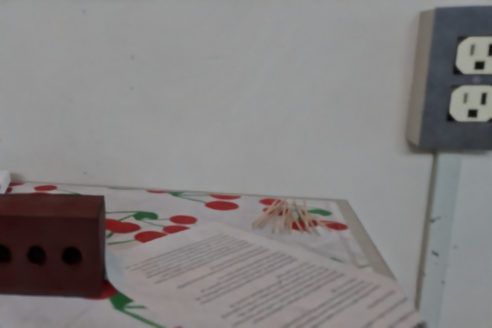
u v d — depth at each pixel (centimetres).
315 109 49.6
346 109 48.9
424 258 48.8
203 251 38.0
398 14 46.0
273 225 42.4
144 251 38.0
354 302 30.1
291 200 50.2
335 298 30.6
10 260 31.4
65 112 56.7
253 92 50.8
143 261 36.2
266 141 51.5
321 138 50.0
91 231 30.1
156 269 35.0
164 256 37.1
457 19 41.1
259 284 32.6
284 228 42.5
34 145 58.6
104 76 54.6
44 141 58.1
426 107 43.1
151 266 35.4
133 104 54.4
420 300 49.6
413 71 46.5
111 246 39.2
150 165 55.3
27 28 55.7
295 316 28.6
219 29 50.4
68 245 30.4
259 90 50.6
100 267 31.2
